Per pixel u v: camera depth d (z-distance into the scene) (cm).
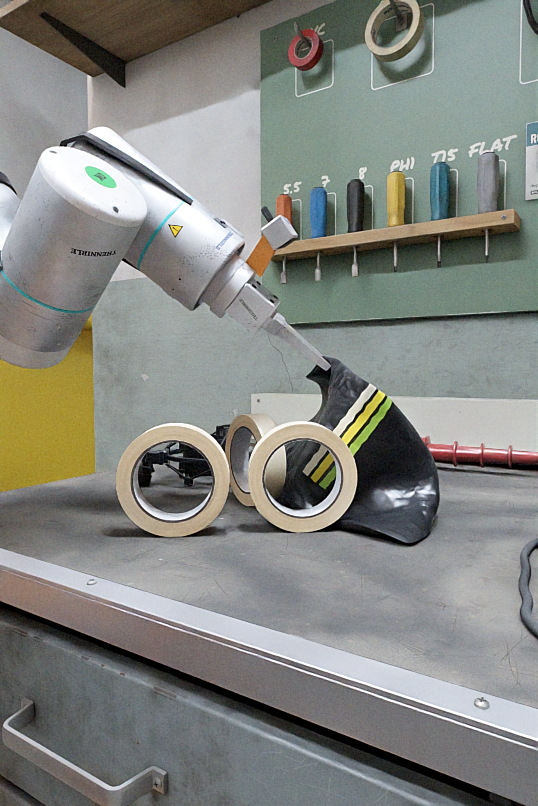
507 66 90.5
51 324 53.6
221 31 122.9
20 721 44.7
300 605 38.0
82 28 124.5
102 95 144.3
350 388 56.9
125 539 52.9
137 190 52.4
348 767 30.7
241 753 34.6
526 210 89.9
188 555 48.3
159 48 132.4
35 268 49.5
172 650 35.9
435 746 26.7
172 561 46.8
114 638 38.9
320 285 110.8
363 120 104.3
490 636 33.5
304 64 105.6
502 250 92.2
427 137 98.0
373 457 57.4
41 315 52.5
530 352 92.0
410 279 100.8
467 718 25.8
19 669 47.3
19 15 119.8
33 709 46.1
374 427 56.7
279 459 61.6
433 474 59.1
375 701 28.3
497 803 28.4
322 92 108.6
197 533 54.7
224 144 123.9
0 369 194.8
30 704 45.9
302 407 109.7
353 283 106.9
